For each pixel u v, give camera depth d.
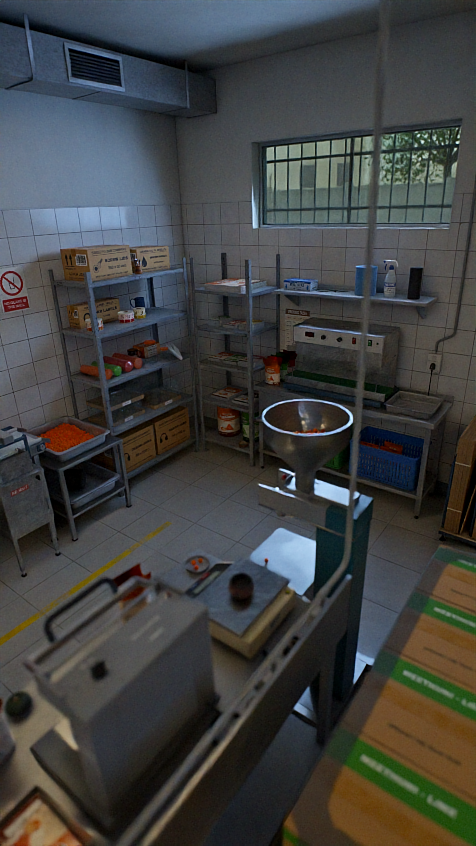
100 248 3.369
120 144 3.735
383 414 3.388
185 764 1.016
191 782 1.003
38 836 1.060
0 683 2.401
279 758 1.844
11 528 2.948
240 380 4.701
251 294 3.763
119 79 3.405
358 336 3.390
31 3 2.406
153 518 3.685
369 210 1.152
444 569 1.790
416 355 3.578
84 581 3.071
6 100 2.989
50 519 3.171
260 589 1.644
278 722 1.317
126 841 0.888
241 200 4.004
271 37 3.068
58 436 3.602
